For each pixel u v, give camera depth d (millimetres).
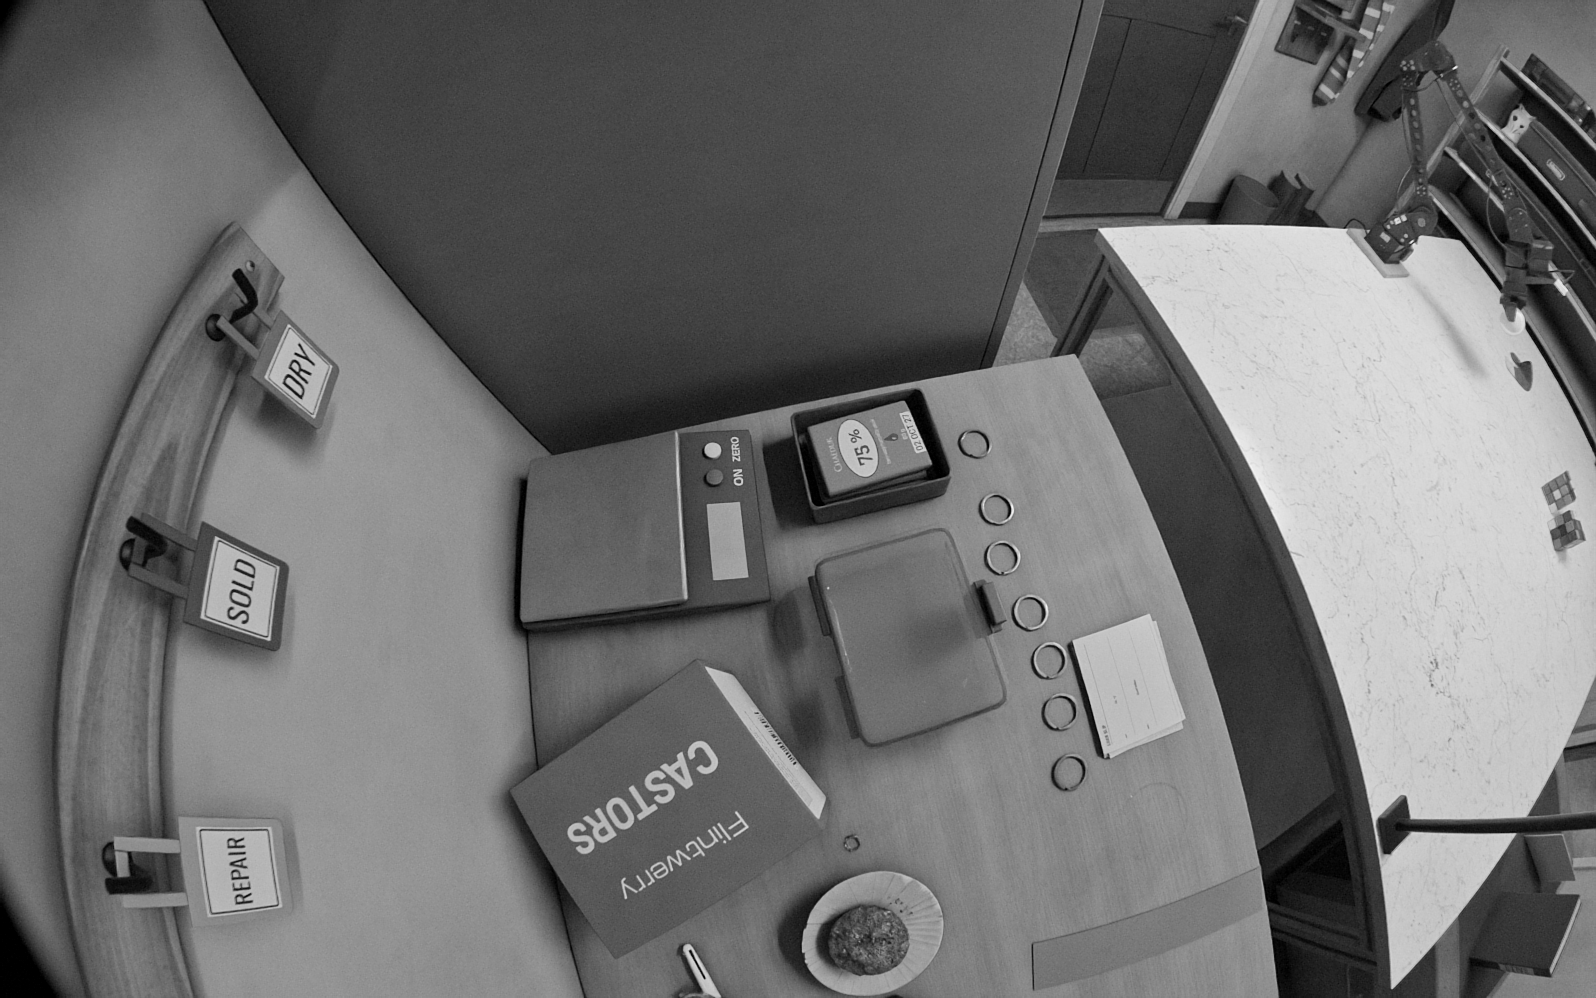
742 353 498
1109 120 1541
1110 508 475
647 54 234
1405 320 738
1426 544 513
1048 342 1659
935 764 378
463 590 348
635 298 402
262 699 139
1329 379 653
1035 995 276
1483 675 402
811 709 400
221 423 144
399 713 238
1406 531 525
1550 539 481
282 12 110
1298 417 619
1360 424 613
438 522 334
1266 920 276
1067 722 388
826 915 308
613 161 290
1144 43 1252
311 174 201
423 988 144
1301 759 829
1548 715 329
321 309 224
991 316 530
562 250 338
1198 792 347
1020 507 478
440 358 365
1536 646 395
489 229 300
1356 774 395
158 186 86
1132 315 785
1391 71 1101
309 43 135
